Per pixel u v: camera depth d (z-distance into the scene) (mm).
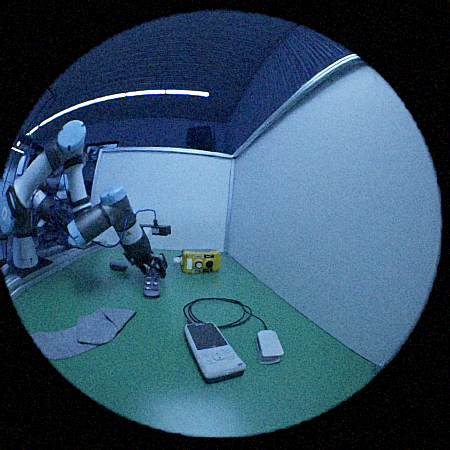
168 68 2273
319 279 287
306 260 338
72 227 235
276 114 438
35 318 82
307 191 351
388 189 141
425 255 57
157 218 896
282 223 453
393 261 126
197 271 582
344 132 215
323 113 258
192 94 3274
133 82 2546
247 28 886
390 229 140
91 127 4122
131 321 241
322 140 284
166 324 260
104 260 549
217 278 550
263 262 541
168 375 132
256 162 648
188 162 912
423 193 64
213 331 221
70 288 267
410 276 83
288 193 429
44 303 149
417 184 76
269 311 337
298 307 331
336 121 227
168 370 143
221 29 988
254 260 612
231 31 1045
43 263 244
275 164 499
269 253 509
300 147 367
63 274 317
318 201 314
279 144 469
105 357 123
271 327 271
